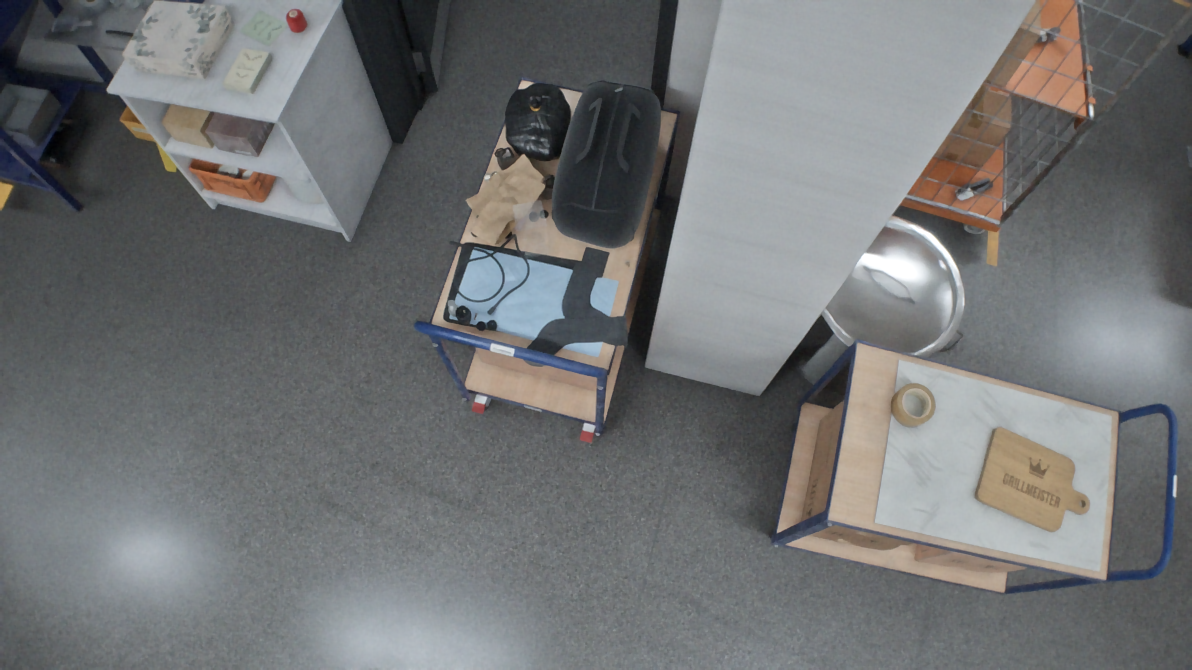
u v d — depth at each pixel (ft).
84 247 10.359
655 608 8.889
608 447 9.531
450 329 6.407
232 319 10.012
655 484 9.386
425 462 9.427
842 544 8.458
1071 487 6.580
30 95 10.328
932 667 8.647
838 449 6.777
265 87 7.765
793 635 8.791
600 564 9.054
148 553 8.931
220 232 10.451
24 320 9.955
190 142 9.003
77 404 9.558
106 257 10.306
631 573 9.023
